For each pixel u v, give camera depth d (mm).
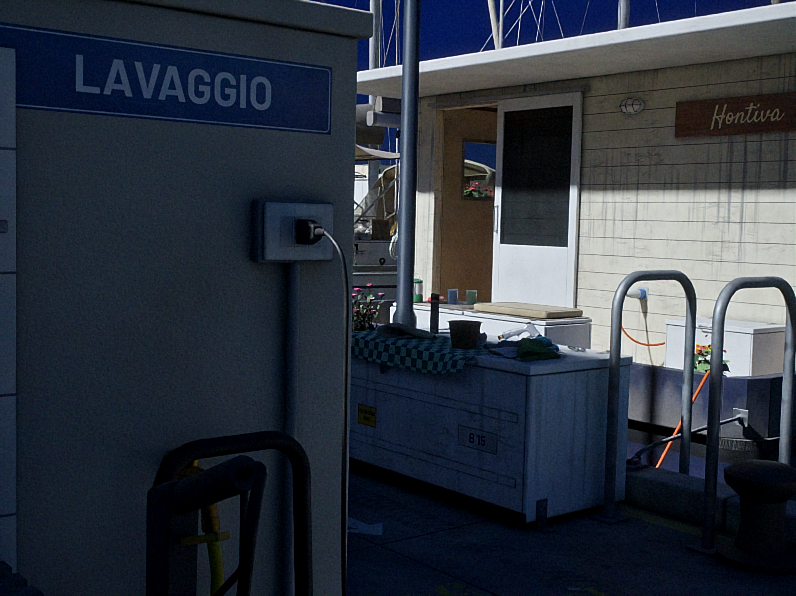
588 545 3291
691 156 6856
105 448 1351
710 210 6753
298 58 1495
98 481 1348
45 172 1276
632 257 7257
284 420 1524
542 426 3424
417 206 9074
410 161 4476
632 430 5434
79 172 1303
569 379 3492
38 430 1293
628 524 3532
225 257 1442
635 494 3743
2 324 1250
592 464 3599
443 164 8940
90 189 1313
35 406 1288
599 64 6917
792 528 3264
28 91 1255
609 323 7432
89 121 1306
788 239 6327
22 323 1271
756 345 6108
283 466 1528
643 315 7195
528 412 3383
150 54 1351
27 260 1269
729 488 3578
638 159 7194
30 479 1291
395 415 3928
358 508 3649
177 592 1047
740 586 2948
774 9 5332
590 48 6310
